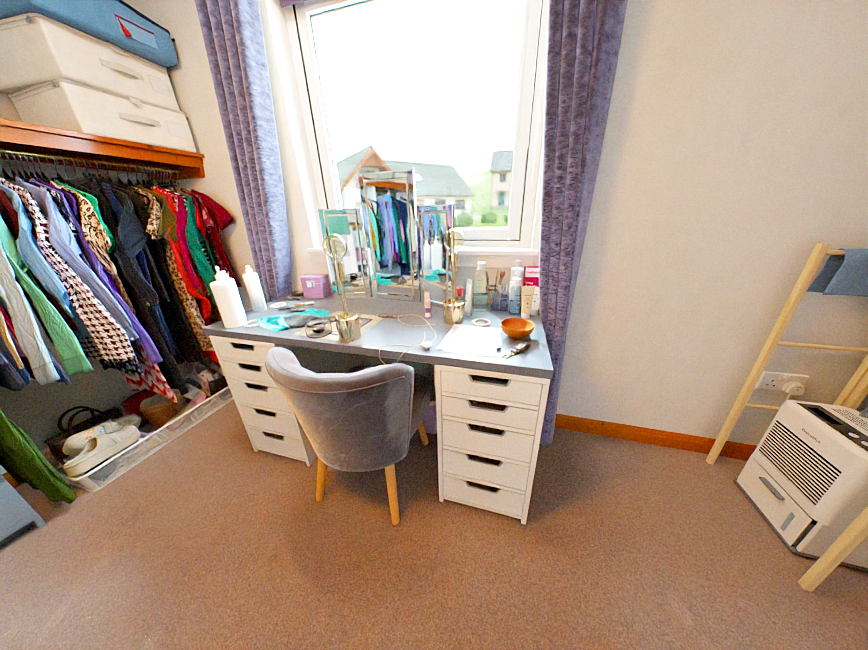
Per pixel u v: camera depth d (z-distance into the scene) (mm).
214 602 875
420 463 1334
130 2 1300
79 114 1076
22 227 929
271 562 971
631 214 1070
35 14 955
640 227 1078
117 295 1165
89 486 1223
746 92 866
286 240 1482
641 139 978
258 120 1194
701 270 1076
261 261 1458
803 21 784
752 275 1037
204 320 1604
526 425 878
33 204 965
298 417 928
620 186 1046
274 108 1301
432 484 1230
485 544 1003
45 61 1012
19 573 963
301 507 1150
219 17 1073
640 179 1021
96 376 1511
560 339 1162
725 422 1207
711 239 1030
